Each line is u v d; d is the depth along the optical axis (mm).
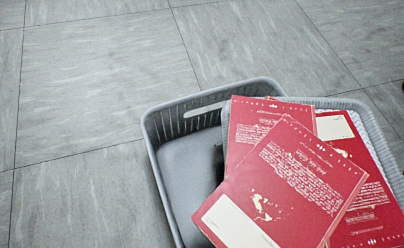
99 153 516
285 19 776
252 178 290
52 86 592
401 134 588
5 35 666
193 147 534
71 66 627
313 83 650
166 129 489
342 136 357
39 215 450
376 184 325
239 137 329
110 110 569
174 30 718
